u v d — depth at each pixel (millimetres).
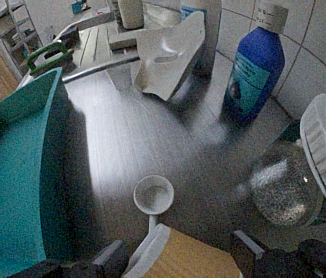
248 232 112
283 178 131
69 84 280
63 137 185
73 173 162
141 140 182
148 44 235
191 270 59
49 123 150
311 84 128
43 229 75
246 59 131
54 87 172
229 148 166
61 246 93
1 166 168
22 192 143
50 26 2161
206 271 59
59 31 2465
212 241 113
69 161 172
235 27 225
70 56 355
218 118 193
